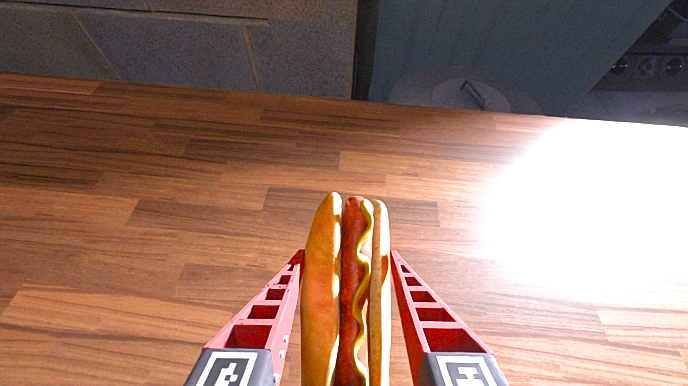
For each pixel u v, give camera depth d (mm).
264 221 337
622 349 272
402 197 363
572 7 863
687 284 310
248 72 720
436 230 338
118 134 409
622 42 929
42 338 261
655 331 282
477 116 457
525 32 937
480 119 453
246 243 320
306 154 399
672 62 1849
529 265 317
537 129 445
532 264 317
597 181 389
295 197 357
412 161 398
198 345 262
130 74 756
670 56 1826
